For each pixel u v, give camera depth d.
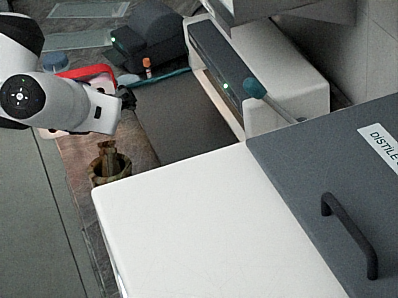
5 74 1.164
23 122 1.123
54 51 2.026
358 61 1.480
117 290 1.328
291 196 0.832
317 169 0.863
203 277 0.771
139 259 0.802
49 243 2.155
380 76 1.408
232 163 0.910
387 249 0.754
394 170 0.845
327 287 0.742
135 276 0.784
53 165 2.002
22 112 1.108
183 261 0.792
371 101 0.953
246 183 0.878
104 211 0.869
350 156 0.874
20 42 1.166
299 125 0.932
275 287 0.750
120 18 2.129
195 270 0.780
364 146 0.885
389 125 0.910
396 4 1.269
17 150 1.937
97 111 1.227
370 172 0.848
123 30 1.882
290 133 0.921
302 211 0.812
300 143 0.904
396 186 0.825
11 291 2.213
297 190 0.839
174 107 1.650
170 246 0.812
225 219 0.835
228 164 0.909
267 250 0.790
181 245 0.811
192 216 0.845
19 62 1.171
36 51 1.193
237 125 1.570
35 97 1.105
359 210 0.802
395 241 0.761
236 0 1.270
